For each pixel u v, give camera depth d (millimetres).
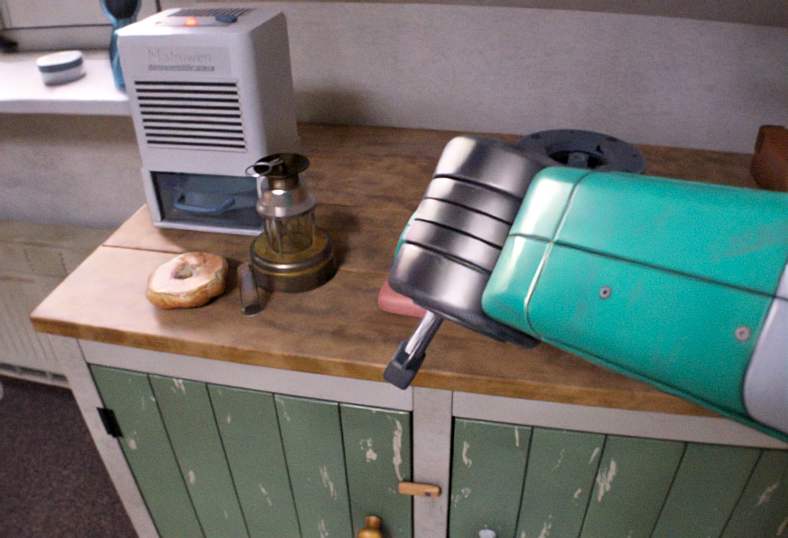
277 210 664
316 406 677
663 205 182
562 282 200
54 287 1313
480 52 1019
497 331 242
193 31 668
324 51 1065
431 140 1055
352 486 742
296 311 670
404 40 1031
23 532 1325
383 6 1007
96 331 652
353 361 605
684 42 949
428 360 604
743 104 980
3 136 1284
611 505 680
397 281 257
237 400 697
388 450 694
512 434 646
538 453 654
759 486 627
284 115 781
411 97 1082
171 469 798
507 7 973
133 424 761
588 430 625
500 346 620
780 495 629
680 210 177
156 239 797
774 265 150
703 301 161
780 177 633
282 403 684
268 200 664
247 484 782
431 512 741
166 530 890
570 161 650
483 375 586
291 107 802
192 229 803
